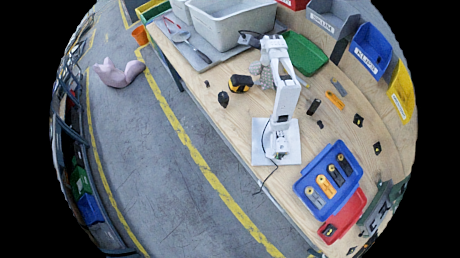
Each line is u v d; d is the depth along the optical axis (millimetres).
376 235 369
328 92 685
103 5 4977
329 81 725
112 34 2600
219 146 1566
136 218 1293
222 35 700
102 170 1484
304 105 679
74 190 1081
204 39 853
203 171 1482
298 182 559
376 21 341
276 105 459
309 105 678
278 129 539
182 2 740
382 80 537
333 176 552
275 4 691
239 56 793
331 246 438
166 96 1802
